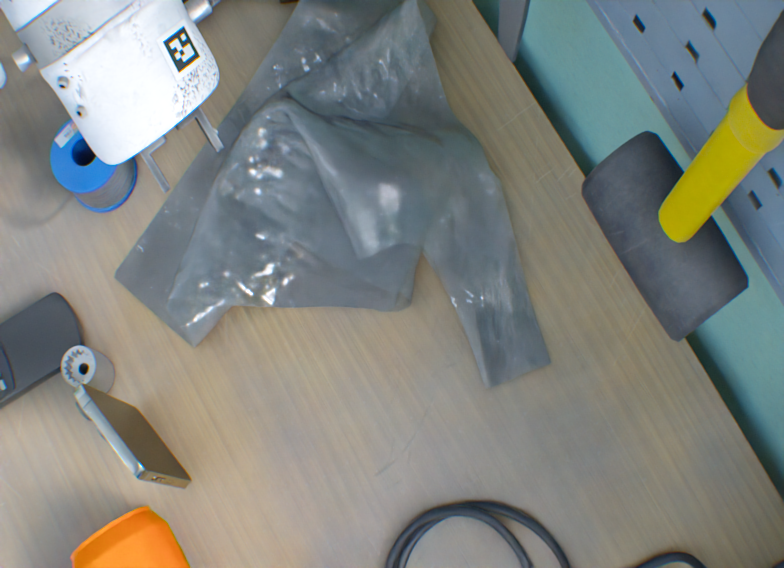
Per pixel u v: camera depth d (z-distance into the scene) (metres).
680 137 0.631
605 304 0.823
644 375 0.812
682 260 0.577
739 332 0.765
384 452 0.808
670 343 0.815
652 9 0.577
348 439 0.811
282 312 0.832
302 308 0.832
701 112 0.588
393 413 0.814
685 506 0.792
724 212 0.681
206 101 0.867
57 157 0.805
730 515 0.789
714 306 0.573
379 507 0.801
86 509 0.808
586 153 0.883
